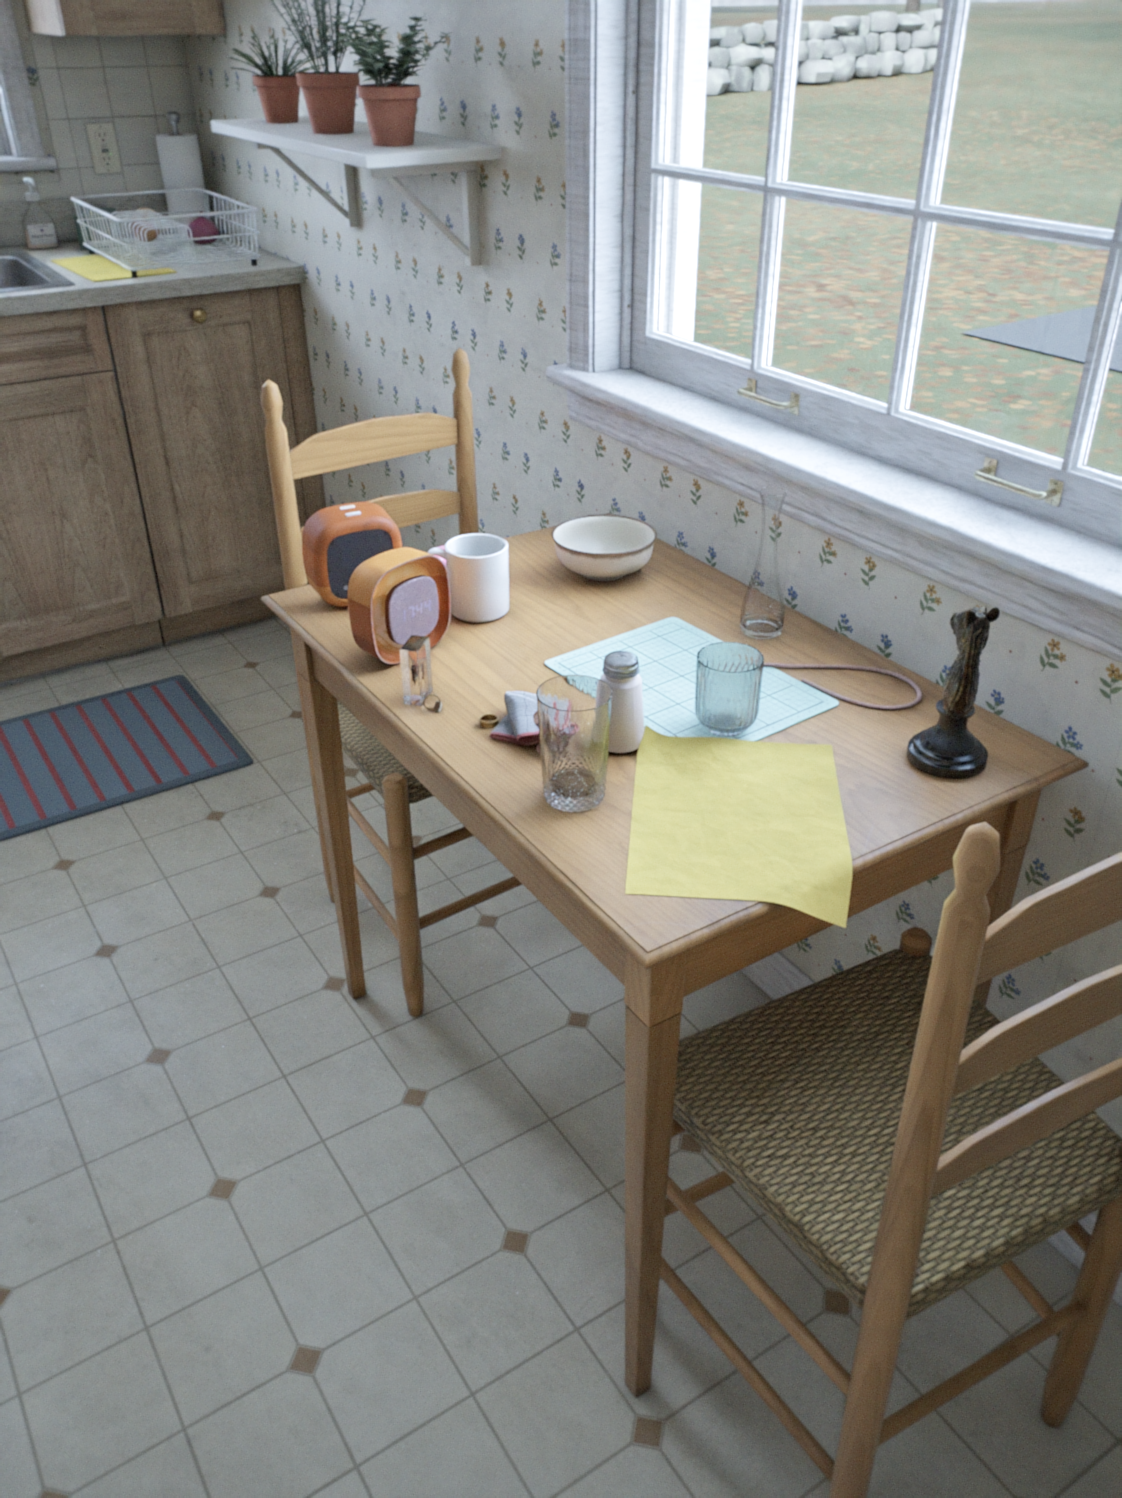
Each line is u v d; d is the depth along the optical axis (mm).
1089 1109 1115
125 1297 1609
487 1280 1624
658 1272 1379
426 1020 2035
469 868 2390
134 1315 1587
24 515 2826
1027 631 1419
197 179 3144
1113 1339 1555
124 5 2742
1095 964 1478
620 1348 1543
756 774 1312
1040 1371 1518
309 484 3181
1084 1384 1505
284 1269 1641
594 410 2016
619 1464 1424
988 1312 1585
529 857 1202
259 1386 1505
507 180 2064
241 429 3014
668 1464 1423
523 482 2312
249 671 3098
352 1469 1421
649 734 1357
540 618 1648
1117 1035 1482
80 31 2718
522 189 2033
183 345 2855
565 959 2162
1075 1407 1481
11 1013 2057
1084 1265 1327
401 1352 1540
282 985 2109
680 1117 1300
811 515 1654
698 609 1670
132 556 3003
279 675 3079
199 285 2787
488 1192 1742
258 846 2456
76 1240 1683
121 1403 1490
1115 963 1452
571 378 1994
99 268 2835
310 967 2148
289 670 3102
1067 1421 1467
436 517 2074
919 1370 1519
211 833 2496
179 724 2857
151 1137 1831
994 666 1475
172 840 2476
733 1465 1422
